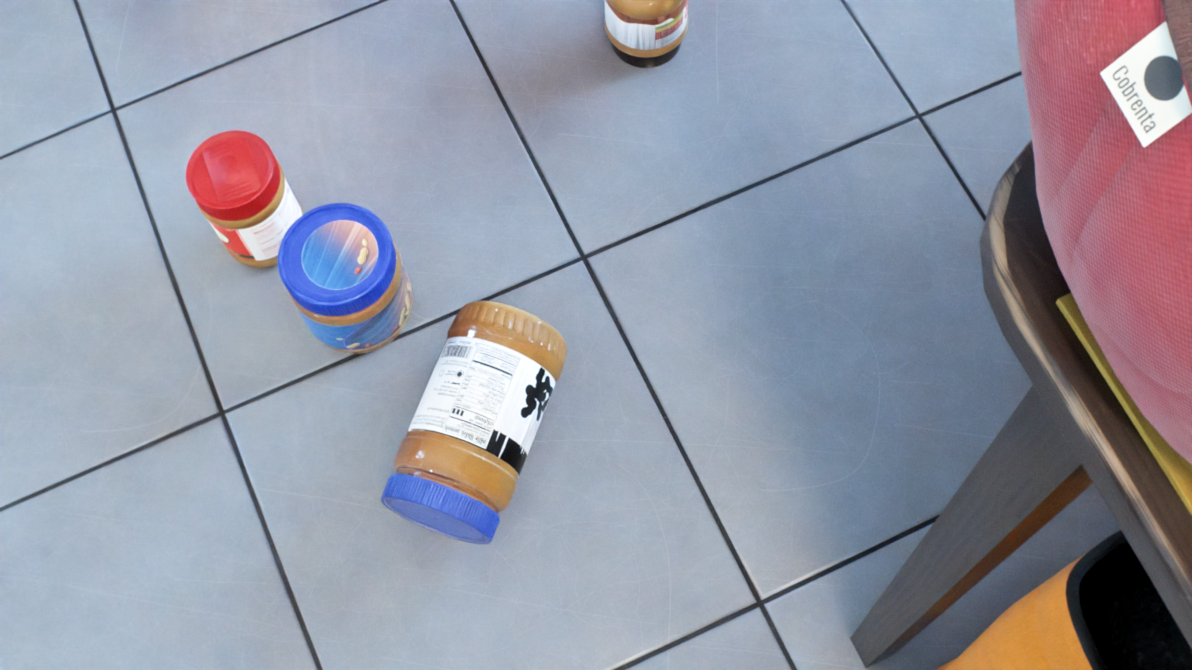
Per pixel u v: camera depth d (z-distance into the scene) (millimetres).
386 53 1261
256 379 1141
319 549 1084
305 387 1137
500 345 1042
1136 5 343
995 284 455
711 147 1213
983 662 729
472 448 1015
